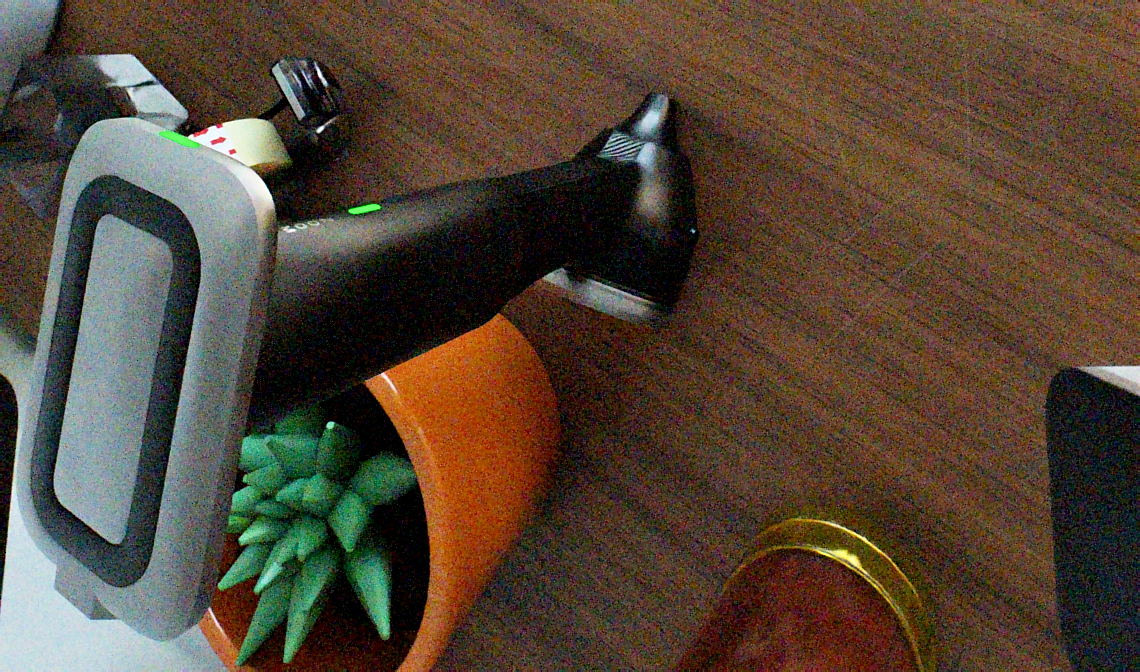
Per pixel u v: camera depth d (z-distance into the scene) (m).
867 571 0.240
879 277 0.264
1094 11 0.242
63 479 0.136
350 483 0.254
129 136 0.134
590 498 0.305
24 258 0.458
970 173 0.254
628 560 0.297
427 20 0.346
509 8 0.328
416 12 0.348
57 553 0.136
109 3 0.435
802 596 0.226
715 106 0.290
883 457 0.262
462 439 0.247
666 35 0.299
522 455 0.274
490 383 0.275
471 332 0.291
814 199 0.274
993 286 0.250
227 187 0.124
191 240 0.125
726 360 0.285
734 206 0.286
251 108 0.388
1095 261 0.239
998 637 0.246
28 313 0.454
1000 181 0.251
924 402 0.257
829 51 0.274
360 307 0.157
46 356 0.139
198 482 0.124
